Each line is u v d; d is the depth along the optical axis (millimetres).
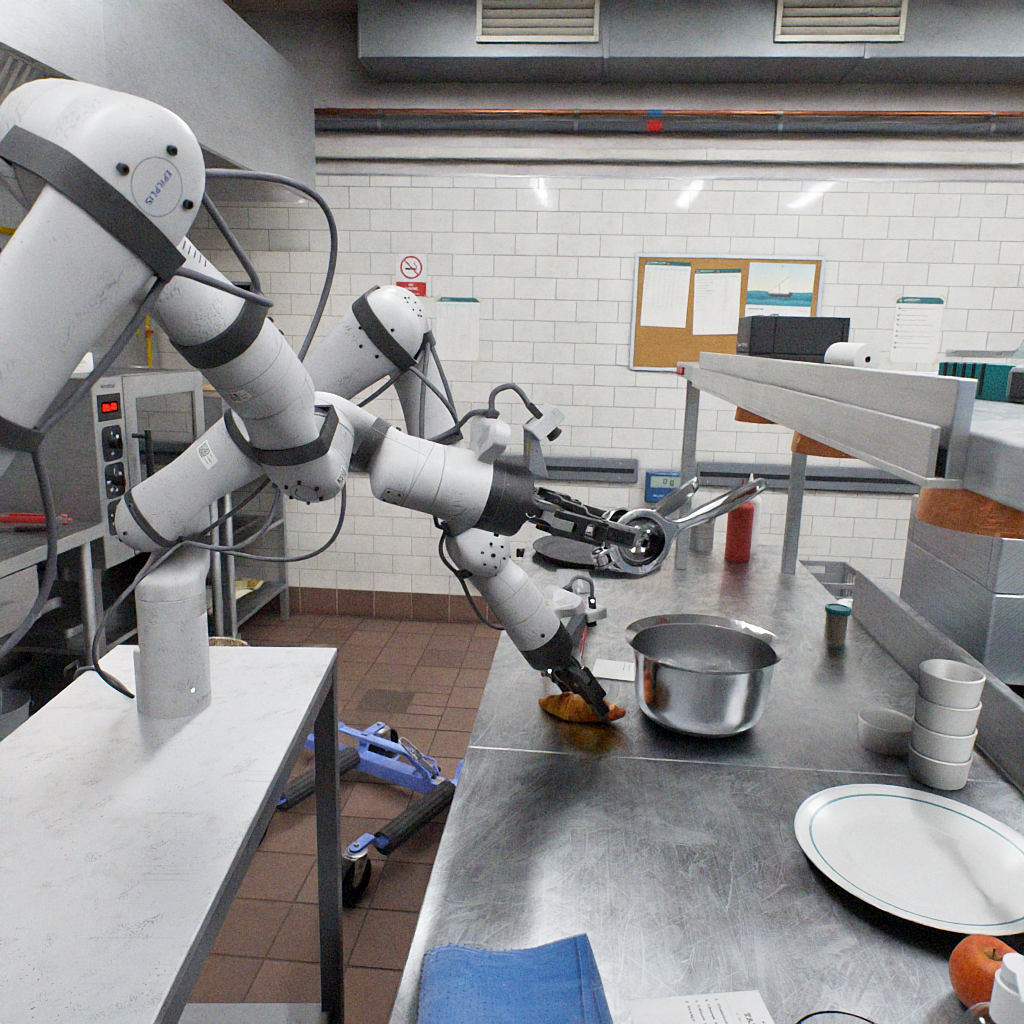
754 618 1723
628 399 3966
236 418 1016
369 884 2223
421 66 3514
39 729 1105
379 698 3364
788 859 919
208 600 3694
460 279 3917
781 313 3814
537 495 849
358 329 944
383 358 956
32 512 2477
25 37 1641
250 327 620
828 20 3229
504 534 827
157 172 478
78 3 1803
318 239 3935
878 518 3984
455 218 3861
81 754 1044
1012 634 1355
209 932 781
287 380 665
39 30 1681
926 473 487
